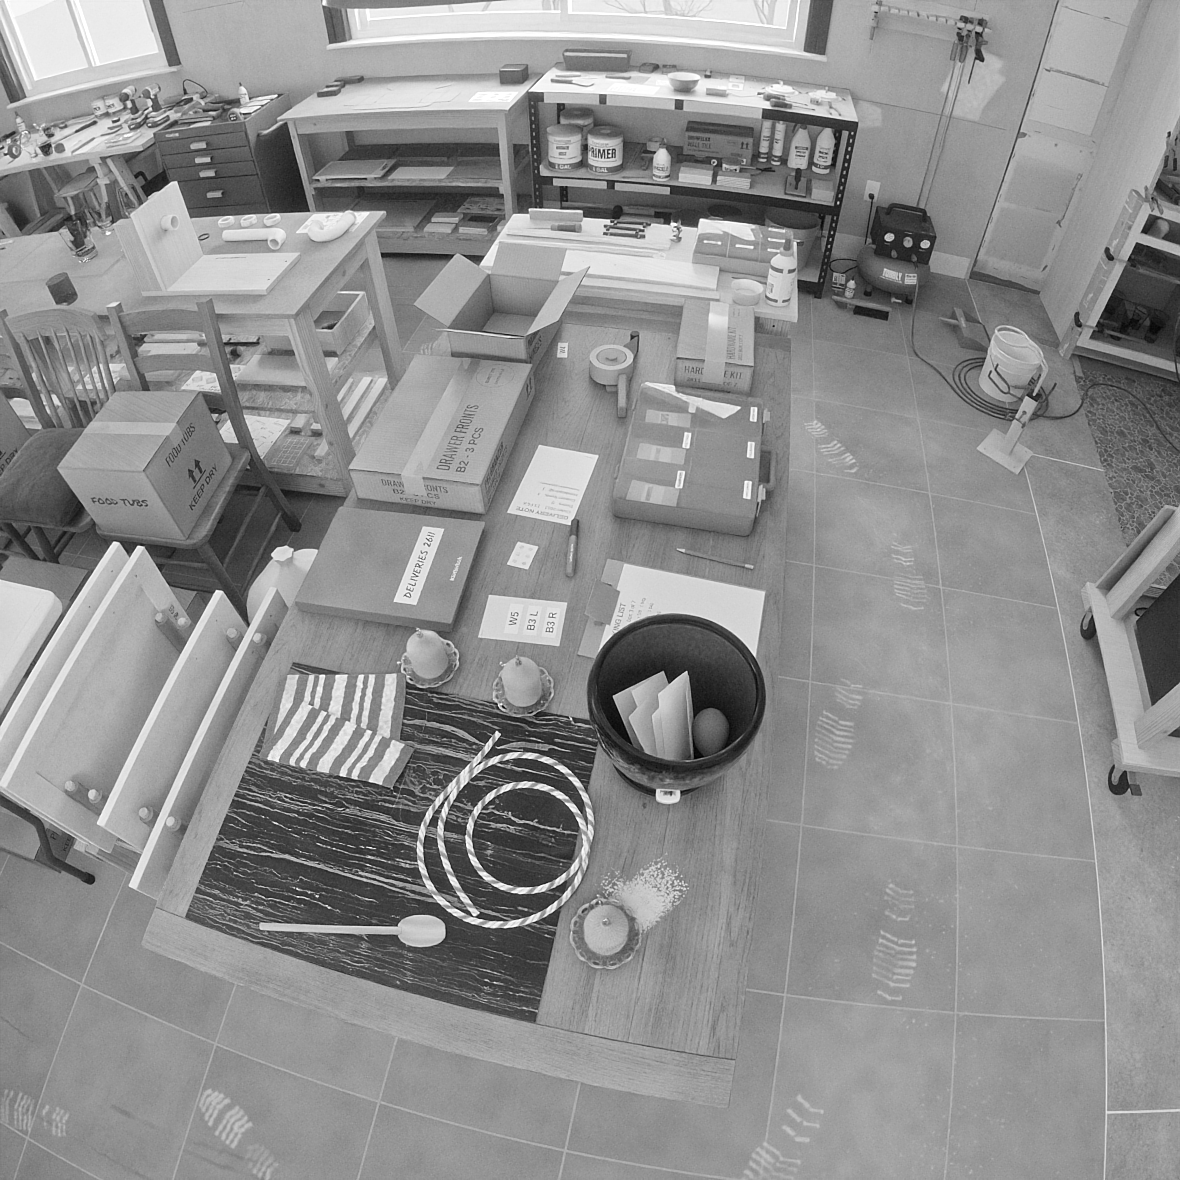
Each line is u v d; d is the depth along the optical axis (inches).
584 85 111.84
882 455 106.64
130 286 79.29
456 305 68.42
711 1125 57.45
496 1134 57.23
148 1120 55.79
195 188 125.87
